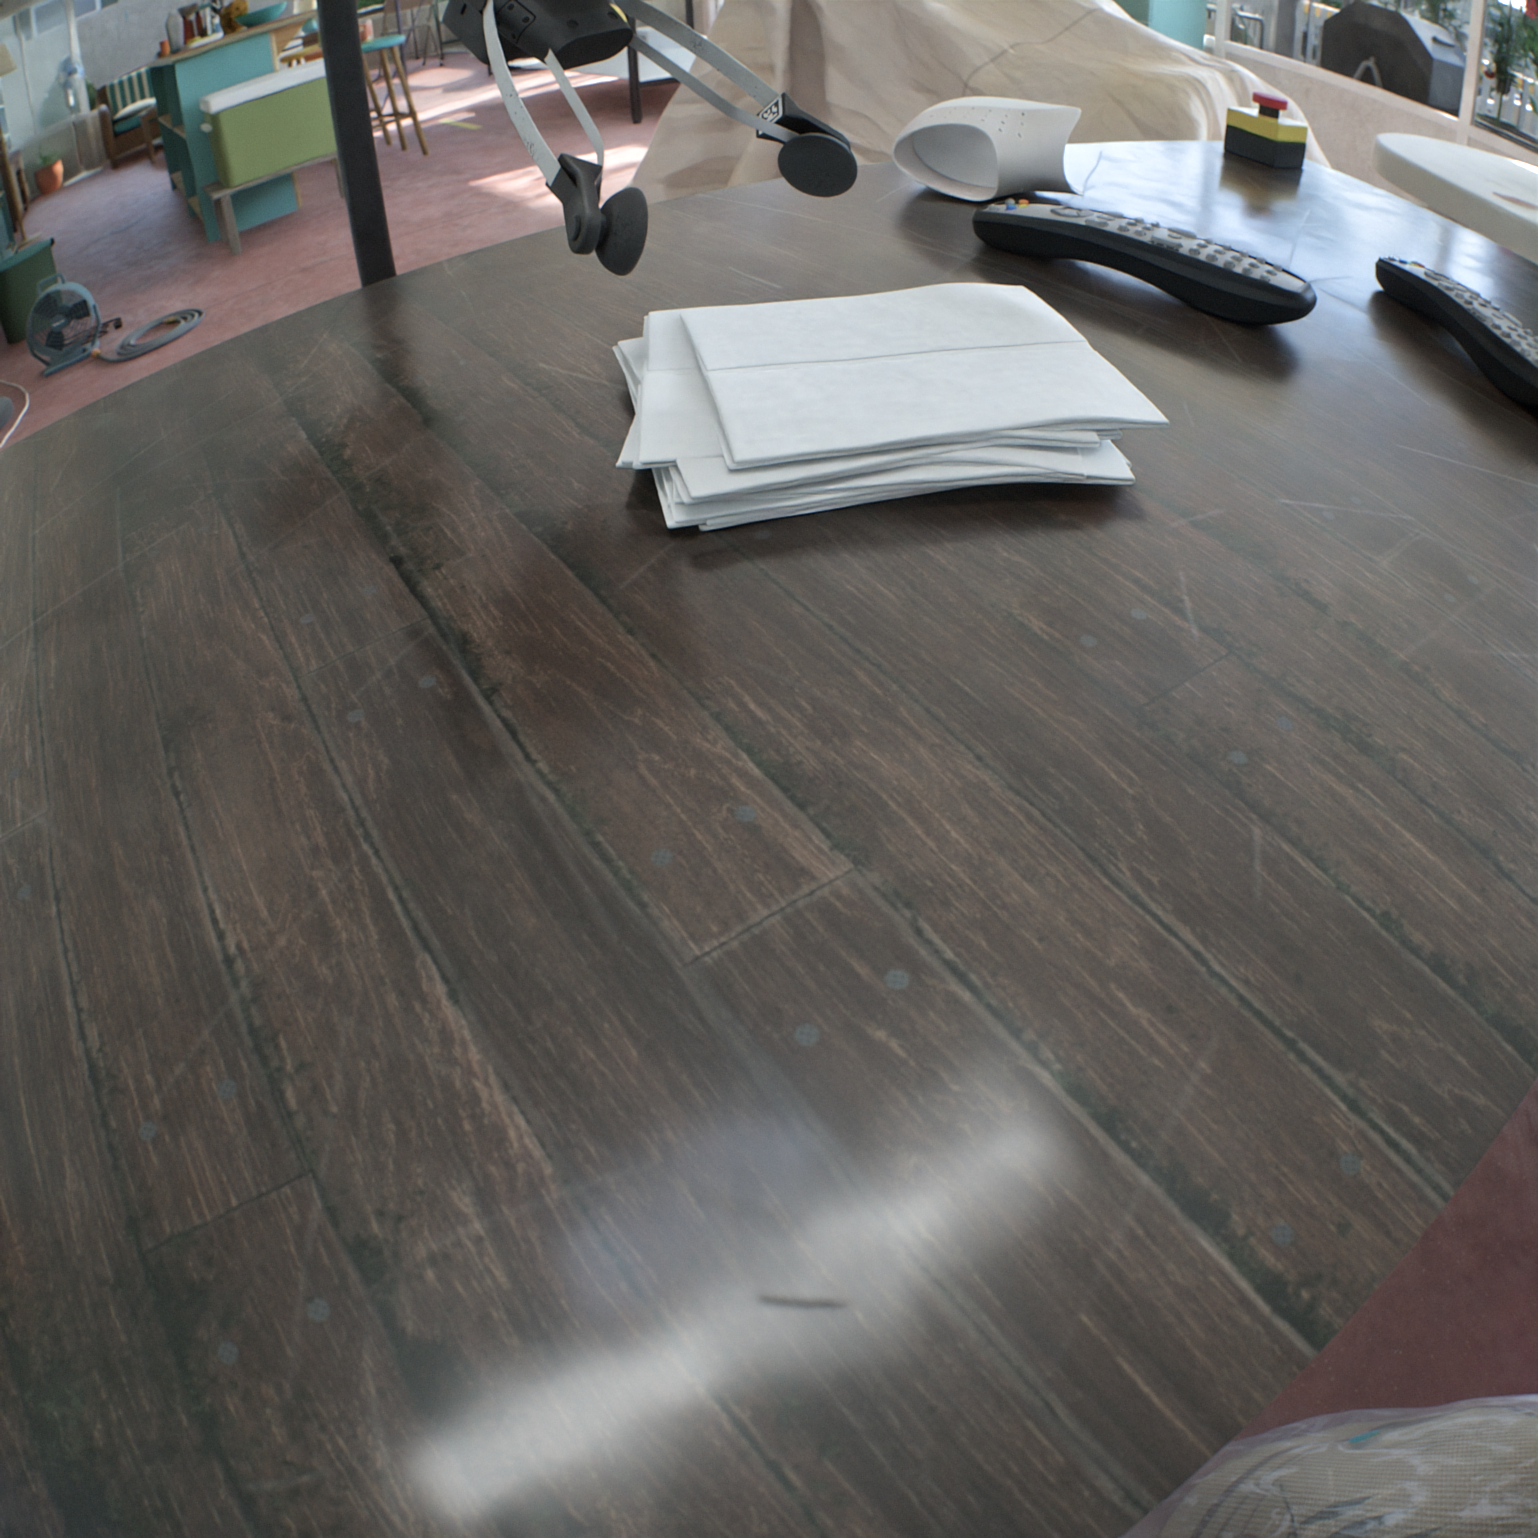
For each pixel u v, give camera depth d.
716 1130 0.226
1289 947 0.253
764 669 0.328
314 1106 0.228
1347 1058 0.229
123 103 6.323
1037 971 0.252
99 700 0.332
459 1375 0.186
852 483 0.380
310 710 0.322
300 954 0.258
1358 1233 0.198
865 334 0.447
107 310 3.053
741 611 0.348
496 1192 0.216
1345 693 0.318
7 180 4.920
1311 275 0.618
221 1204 0.209
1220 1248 0.200
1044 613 0.345
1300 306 0.502
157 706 0.328
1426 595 0.356
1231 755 0.299
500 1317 0.196
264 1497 0.162
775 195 0.695
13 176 5.041
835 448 0.375
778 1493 0.171
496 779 0.299
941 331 0.449
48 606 0.379
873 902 0.268
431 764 0.304
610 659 0.333
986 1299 0.197
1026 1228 0.208
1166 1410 0.177
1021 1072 0.234
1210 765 0.297
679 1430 0.180
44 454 0.493
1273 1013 0.240
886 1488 0.171
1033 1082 0.232
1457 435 0.456
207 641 0.351
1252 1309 0.190
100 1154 0.215
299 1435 0.173
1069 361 0.426
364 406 0.475
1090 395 0.400
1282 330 0.534
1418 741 0.302
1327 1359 0.798
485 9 0.393
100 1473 0.158
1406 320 0.575
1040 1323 0.193
